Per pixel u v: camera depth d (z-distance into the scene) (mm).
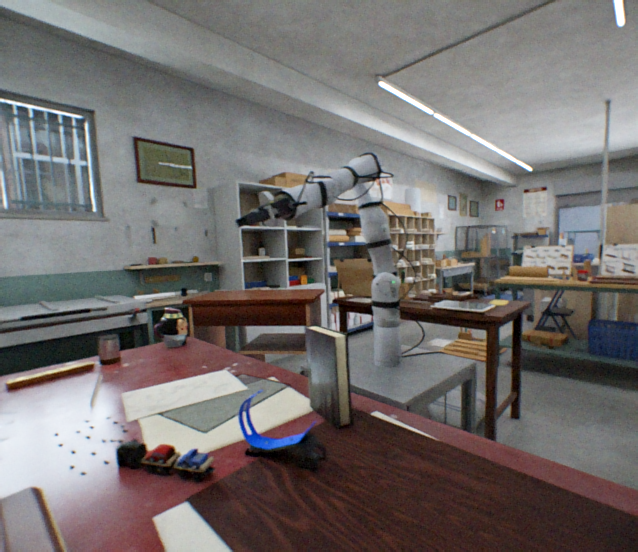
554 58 3182
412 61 3151
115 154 2932
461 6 2447
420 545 466
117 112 2929
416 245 5377
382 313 1167
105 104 2863
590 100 4162
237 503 556
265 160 4061
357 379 1081
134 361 1335
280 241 3814
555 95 3987
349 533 490
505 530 486
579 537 470
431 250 6086
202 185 3508
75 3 2007
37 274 2593
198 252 3509
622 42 2961
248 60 2862
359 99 3916
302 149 4477
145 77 3076
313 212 4226
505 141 5716
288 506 546
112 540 496
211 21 2515
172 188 3291
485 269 9022
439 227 7459
